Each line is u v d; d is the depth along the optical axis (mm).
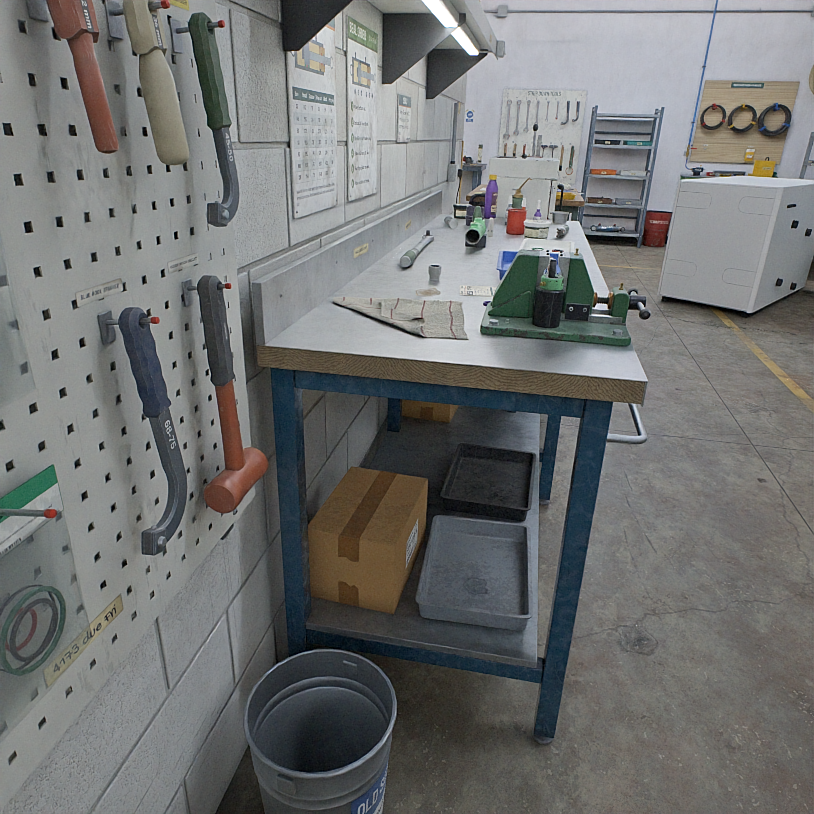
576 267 1195
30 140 549
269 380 1253
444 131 3129
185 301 822
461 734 1393
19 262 551
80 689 696
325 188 1444
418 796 1259
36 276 631
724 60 7308
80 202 617
